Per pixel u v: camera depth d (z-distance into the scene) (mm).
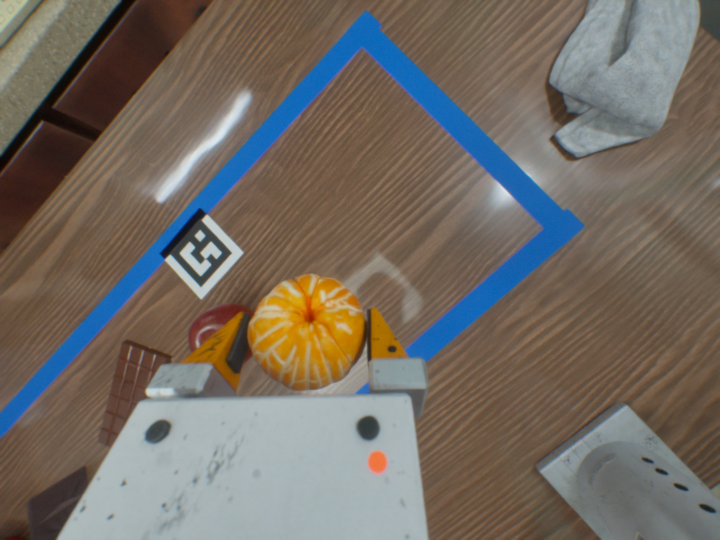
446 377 329
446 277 327
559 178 308
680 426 298
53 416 405
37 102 371
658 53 243
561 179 308
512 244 316
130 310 384
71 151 449
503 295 319
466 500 329
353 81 336
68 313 398
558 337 312
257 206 356
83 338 395
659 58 244
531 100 310
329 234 344
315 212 346
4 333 413
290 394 356
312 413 79
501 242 318
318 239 346
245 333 128
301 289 126
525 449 319
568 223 308
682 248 294
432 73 324
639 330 301
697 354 294
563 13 304
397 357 105
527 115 311
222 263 364
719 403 293
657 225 297
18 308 409
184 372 100
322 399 82
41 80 358
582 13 302
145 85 374
